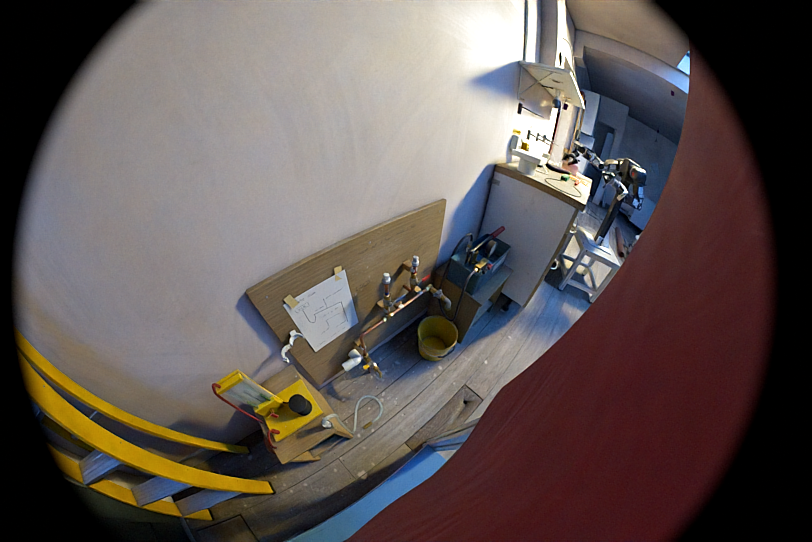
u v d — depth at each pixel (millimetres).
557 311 1387
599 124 2803
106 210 122
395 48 316
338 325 774
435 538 53
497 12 309
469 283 948
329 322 728
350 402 989
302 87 281
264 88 236
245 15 99
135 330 246
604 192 3372
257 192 359
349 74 315
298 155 374
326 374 916
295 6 134
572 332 132
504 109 721
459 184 831
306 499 605
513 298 1271
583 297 1482
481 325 1326
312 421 584
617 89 1260
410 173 620
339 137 408
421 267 961
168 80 99
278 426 545
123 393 220
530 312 1390
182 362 382
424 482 175
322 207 492
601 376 61
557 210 805
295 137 344
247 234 392
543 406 101
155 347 302
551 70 489
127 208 162
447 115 560
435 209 786
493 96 625
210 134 224
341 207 531
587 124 1741
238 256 401
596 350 77
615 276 98
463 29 339
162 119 138
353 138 431
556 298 1481
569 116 1591
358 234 613
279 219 430
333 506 598
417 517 90
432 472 585
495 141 825
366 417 936
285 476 673
